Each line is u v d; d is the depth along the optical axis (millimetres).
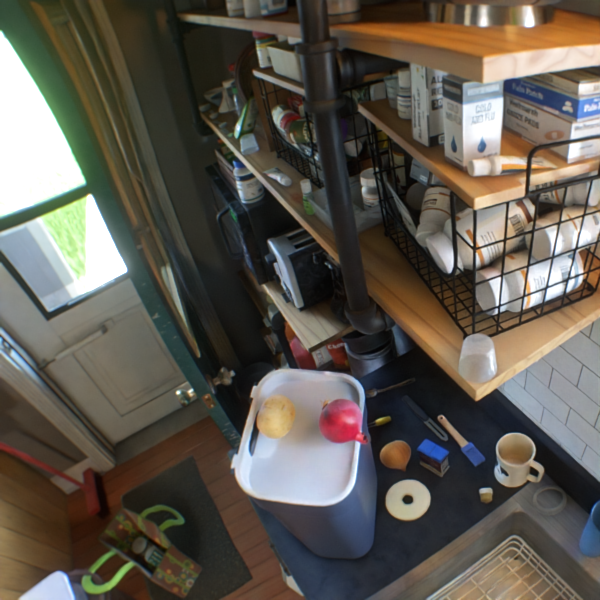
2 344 1336
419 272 614
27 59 558
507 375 520
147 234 1442
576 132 416
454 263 485
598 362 776
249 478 684
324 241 699
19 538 1340
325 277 1204
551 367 897
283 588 1609
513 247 544
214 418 1269
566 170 431
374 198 711
